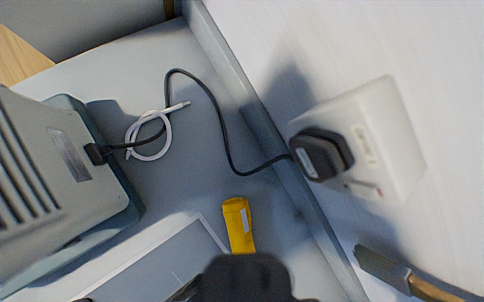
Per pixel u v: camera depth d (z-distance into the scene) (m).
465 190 0.107
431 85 0.096
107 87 0.267
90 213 0.146
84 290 0.242
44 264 0.192
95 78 0.262
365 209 0.211
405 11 0.087
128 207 0.229
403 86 0.110
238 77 0.267
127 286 0.263
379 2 0.095
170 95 0.299
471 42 0.072
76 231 0.125
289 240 0.364
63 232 0.110
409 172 0.114
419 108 0.108
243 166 0.337
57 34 0.223
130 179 0.274
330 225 0.317
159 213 0.286
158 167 0.288
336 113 0.118
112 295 0.255
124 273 0.263
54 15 0.198
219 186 0.320
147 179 0.282
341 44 0.129
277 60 0.198
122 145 0.218
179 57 0.306
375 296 0.315
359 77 0.132
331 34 0.131
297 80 0.190
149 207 0.281
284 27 0.164
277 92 0.233
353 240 0.276
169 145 0.277
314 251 0.384
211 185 0.316
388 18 0.096
